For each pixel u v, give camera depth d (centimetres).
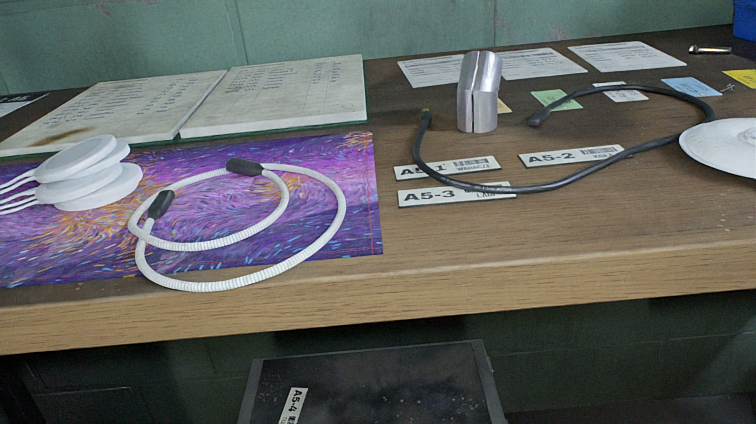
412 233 36.5
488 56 50.7
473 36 84.8
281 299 33.3
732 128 43.0
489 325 113.5
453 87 66.8
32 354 113.9
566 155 45.1
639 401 126.4
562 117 53.8
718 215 35.0
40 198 42.6
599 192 39.2
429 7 82.5
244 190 45.0
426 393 76.7
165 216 42.0
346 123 57.4
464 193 40.6
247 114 59.7
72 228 41.6
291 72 75.9
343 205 39.7
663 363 120.6
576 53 76.0
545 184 39.6
